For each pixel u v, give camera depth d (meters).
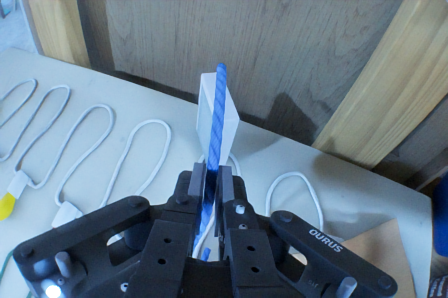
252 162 0.311
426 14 0.153
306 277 0.085
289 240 0.091
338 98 0.350
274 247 0.098
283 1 0.265
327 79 0.332
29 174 0.250
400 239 0.276
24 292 0.177
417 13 0.157
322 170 0.320
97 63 0.456
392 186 0.324
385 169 0.447
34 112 0.293
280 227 0.094
